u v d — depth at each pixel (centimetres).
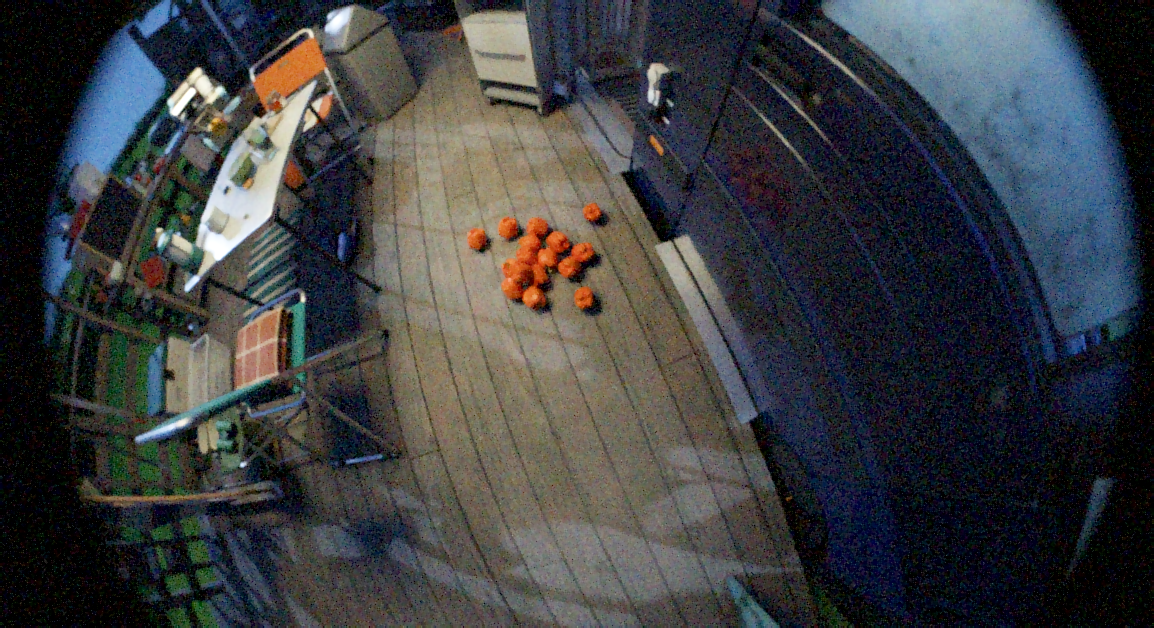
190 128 31.1
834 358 60.9
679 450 103.3
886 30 24.4
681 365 113.7
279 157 66.3
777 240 69.0
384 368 113.0
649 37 76.8
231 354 111.5
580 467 101.8
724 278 101.0
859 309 50.0
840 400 60.5
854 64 31.8
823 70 35.9
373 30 114.9
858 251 46.3
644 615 80.4
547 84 143.4
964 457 26.4
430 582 83.2
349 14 95.2
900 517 41.1
